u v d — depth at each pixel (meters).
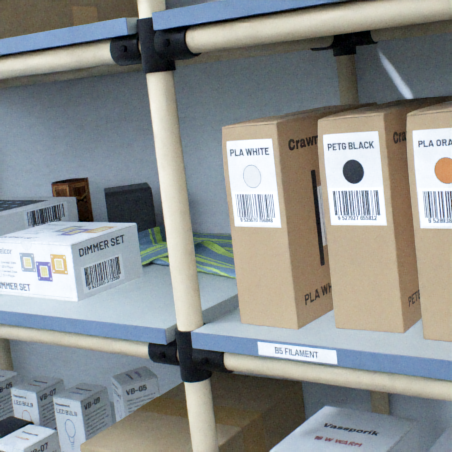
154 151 1.457
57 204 1.314
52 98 1.583
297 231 0.820
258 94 1.316
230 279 1.050
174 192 0.849
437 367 0.698
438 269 0.731
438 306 0.736
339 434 0.911
